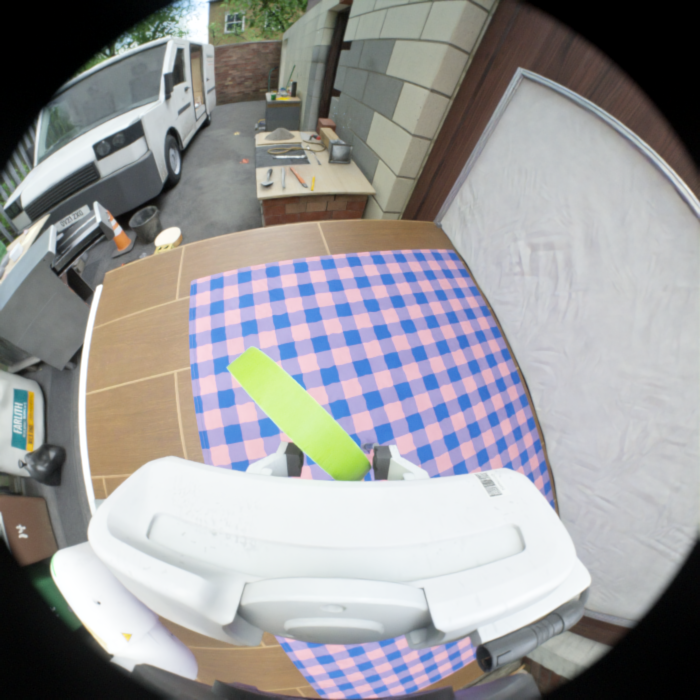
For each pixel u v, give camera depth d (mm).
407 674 231
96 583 93
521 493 80
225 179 2048
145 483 70
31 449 540
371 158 1037
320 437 118
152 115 886
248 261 615
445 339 638
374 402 533
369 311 622
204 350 498
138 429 393
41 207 585
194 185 1947
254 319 552
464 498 84
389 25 379
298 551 62
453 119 583
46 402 827
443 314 671
